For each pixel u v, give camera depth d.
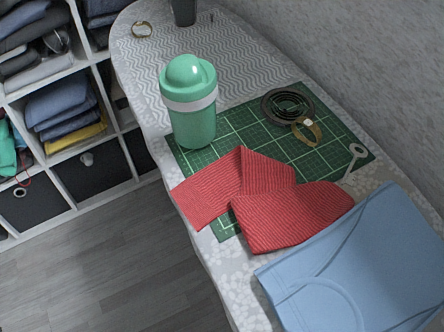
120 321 1.242
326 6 0.528
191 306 1.261
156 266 1.371
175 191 0.486
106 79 1.383
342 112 0.561
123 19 0.831
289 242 0.423
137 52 0.723
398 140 0.500
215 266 0.417
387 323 0.324
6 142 1.105
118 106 1.300
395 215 0.403
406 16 0.379
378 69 0.480
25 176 1.224
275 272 0.381
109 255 1.416
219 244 0.435
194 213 0.460
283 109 0.564
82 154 1.345
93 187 1.521
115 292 1.314
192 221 0.454
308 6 0.574
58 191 1.406
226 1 0.883
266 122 0.554
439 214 0.459
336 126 0.537
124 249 1.428
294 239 0.425
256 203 0.448
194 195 0.475
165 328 1.216
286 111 0.557
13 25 0.821
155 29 0.780
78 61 1.031
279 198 0.456
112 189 1.578
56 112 1.106
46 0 0.901
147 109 0.602
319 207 0.450
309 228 0.433
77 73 1.217
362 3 0.447
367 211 0.412
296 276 0.374
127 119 1.294
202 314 1.239
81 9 1.094
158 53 0.711
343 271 0.370
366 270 0.367
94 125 1.264
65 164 1.338
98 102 1.373
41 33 0.878
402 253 0.373
